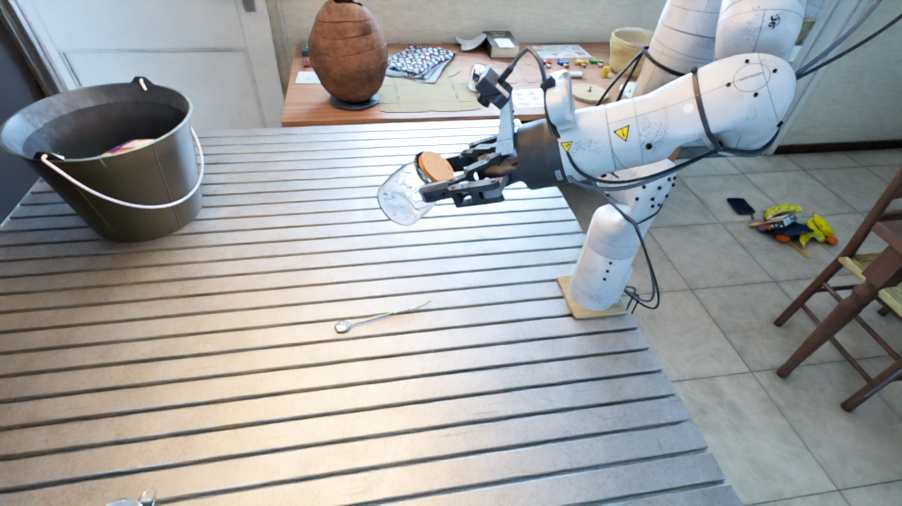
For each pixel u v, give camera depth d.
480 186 0.481
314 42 1.556
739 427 1.690
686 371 1.853
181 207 1.005
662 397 0.801
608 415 0.758
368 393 0.765
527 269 0.996
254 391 0.757
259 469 0.669
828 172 3.026
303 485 0.656
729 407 1.746
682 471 0.698
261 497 0.642
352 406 0.746
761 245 2.451
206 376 0.777
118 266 0.944
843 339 2.015
